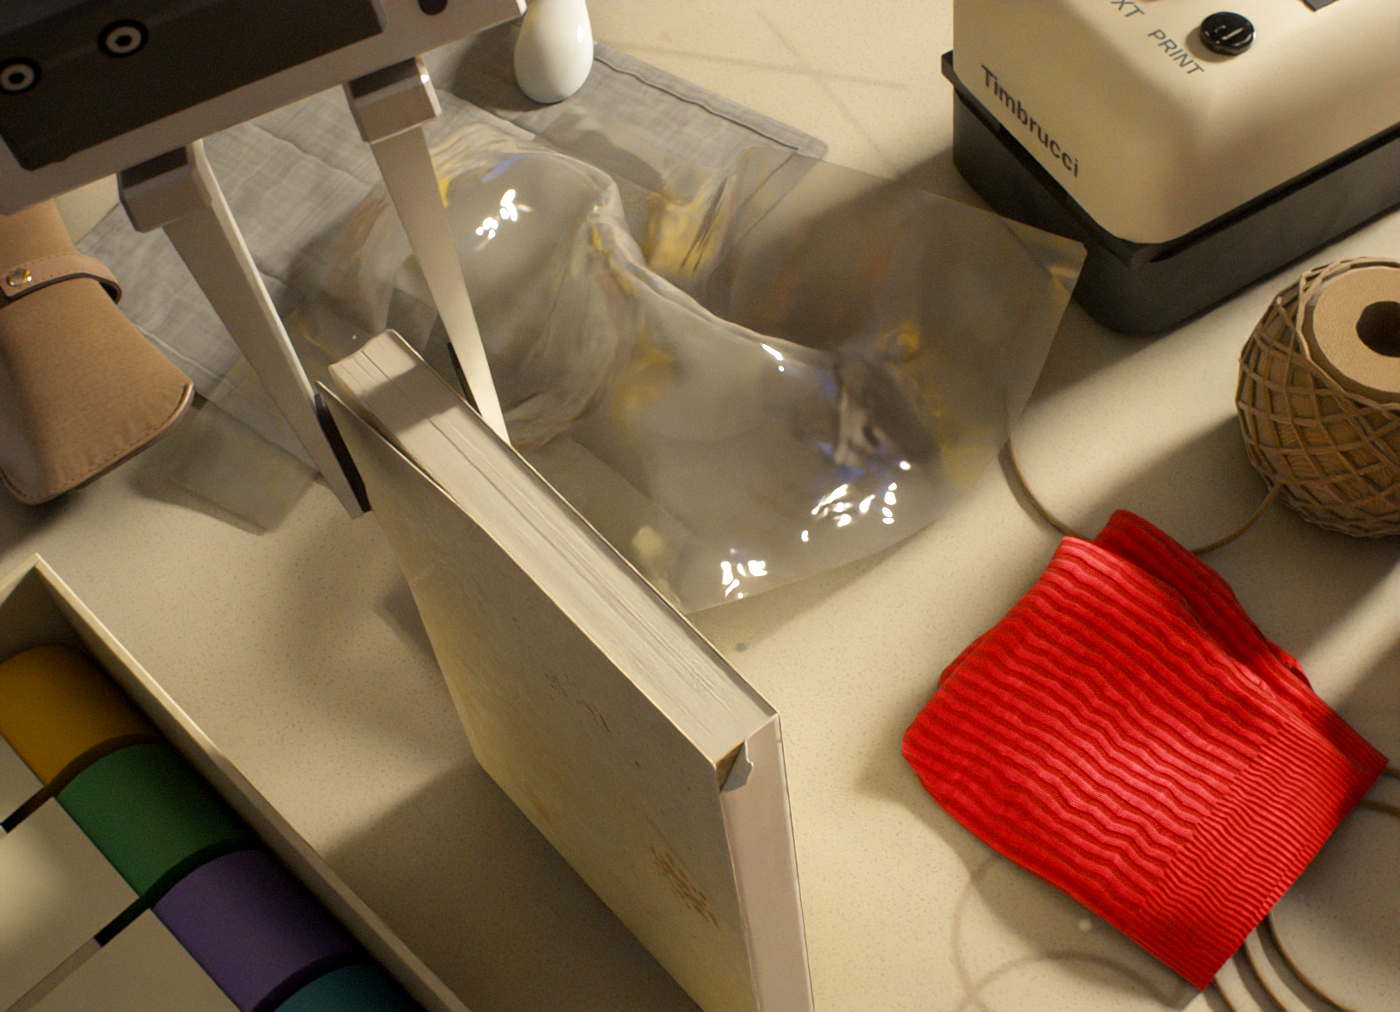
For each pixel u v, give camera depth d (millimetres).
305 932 599
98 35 318
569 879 664
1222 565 708
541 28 850
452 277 482
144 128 427
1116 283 739
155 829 615
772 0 880
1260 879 626
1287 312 684
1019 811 653
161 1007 583
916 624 705
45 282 777
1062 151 721
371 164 843
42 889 607
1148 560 686
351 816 683
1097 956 634
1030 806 652
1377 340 690
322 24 335
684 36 872
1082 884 636
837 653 702
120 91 331
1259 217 736
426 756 693
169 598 736
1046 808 649
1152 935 627
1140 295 740
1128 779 649
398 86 441
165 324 806
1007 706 665
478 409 514
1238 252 746
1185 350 759
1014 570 714
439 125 852
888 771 676
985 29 732
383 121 444
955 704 668
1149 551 688
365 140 447
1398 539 707
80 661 665
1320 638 689
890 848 661
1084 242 740
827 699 692
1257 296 771
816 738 685
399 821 680
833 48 861
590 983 644
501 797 682
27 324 768
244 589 736
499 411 514
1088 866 638
